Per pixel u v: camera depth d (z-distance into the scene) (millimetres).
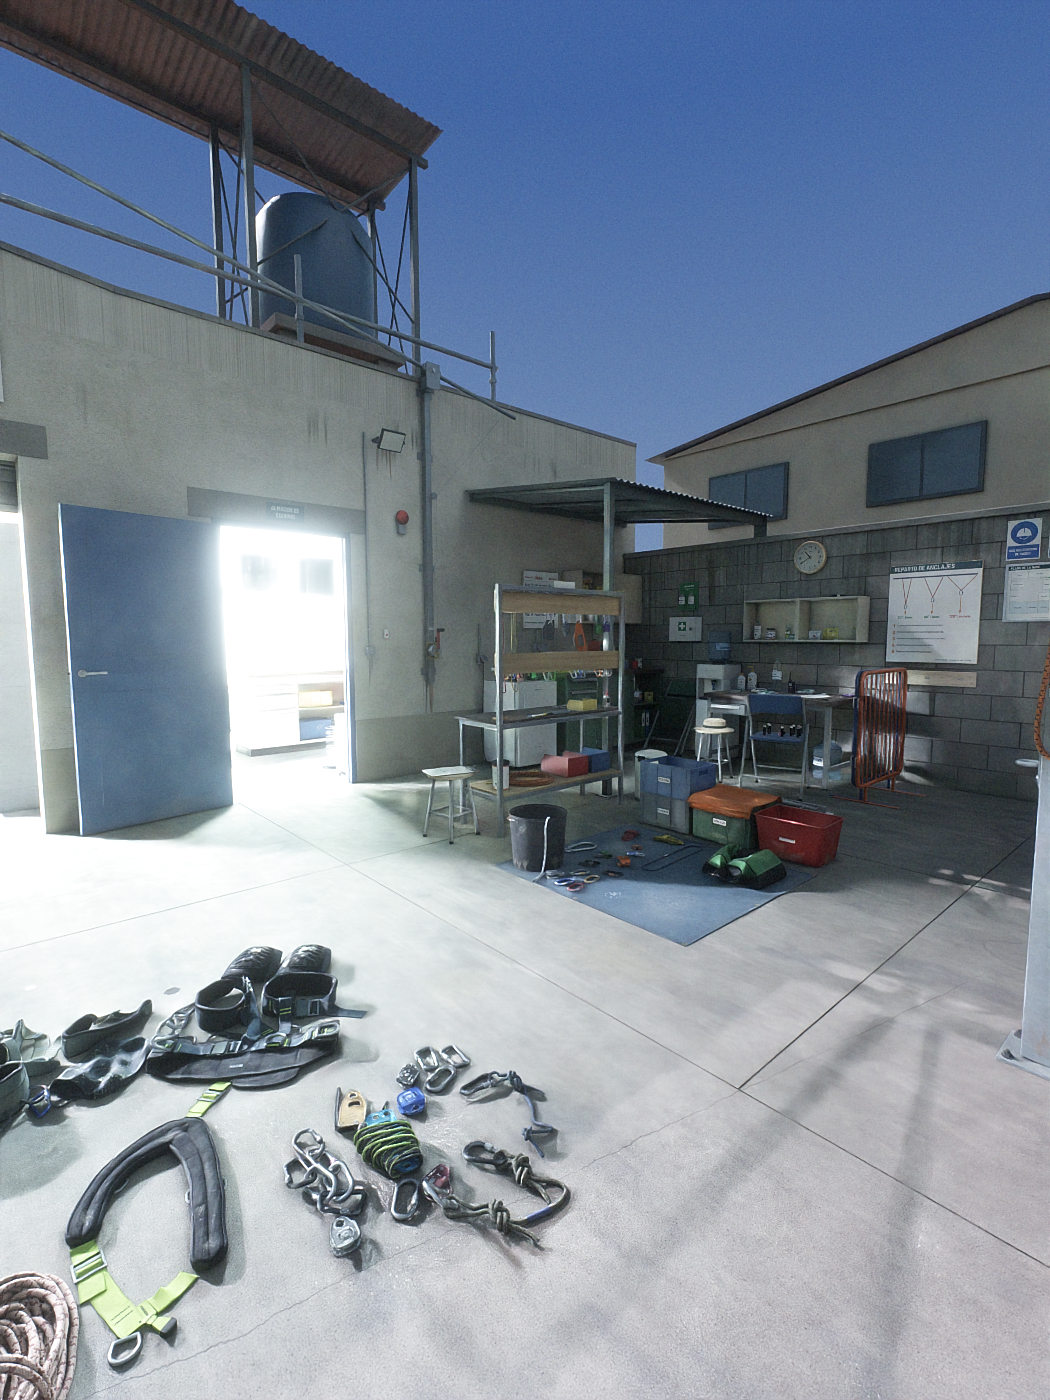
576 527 7280
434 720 6191
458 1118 1739
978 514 5129
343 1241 1364
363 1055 2001
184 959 2597
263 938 2776
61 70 5104
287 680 7065
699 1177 1548
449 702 6298
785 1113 1755
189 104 5498
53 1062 1926
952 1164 1585
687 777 4163
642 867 3593
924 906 3088
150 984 2411
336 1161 1563
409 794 5285
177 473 4611
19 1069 1763
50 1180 1544
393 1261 1342
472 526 6336
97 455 4293
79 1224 1400
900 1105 1784
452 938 2772
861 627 5706
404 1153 1557
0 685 4694
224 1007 2261
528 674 6580
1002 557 5052
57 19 4743
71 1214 1428
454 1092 1838
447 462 6097
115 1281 1302
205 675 4736
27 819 4588
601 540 7566
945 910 3052
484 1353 1170
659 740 7632
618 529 7748
